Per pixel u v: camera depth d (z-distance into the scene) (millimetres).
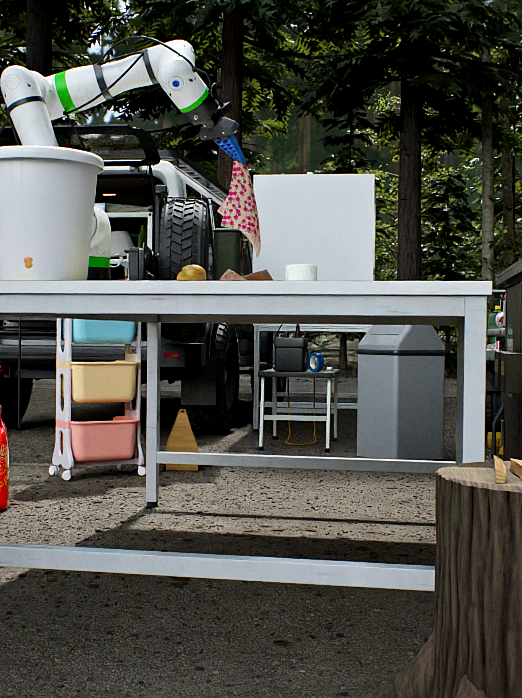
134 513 3970
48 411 8983
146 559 2220
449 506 1702
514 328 3649
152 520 3824
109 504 4171
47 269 2426
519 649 1577
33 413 8746
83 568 2248
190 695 1983
